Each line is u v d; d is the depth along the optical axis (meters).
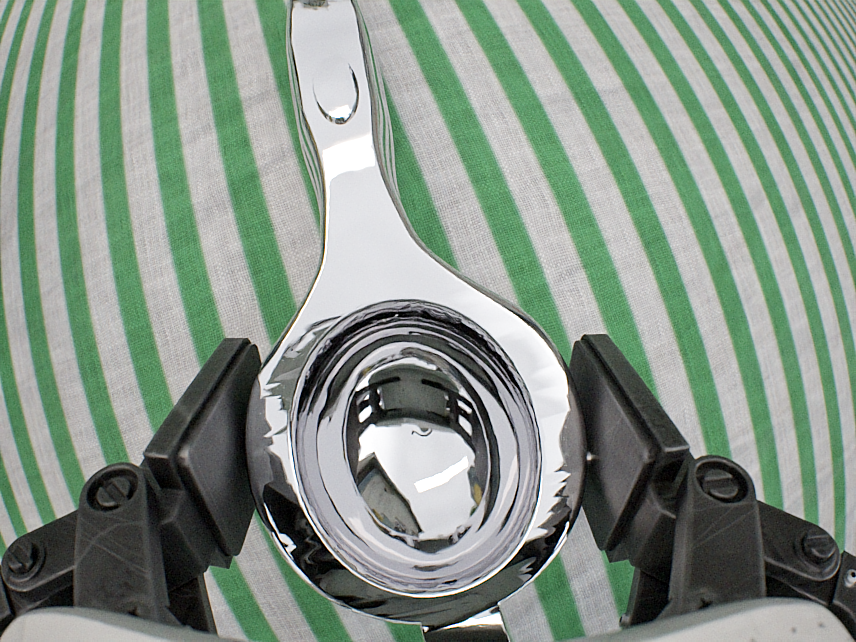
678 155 0.125
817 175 0.131
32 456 0.100
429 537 0.087
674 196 0.123
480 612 0.068
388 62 0.121
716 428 0.117
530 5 0.127
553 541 0.073
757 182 0.127
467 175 0.119
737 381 0.119
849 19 0.156
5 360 0.102
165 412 0.106
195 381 0.071
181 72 0.116
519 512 0.080
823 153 0.133
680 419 0.116
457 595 0.070
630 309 0.118
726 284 0.122
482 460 0.094
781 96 0.134
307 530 0.073
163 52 0.117
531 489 0.080
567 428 0.080
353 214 0.077
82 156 0.111
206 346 0.109
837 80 0.142
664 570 0.057
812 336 0.123
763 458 0.117
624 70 0.127
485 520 0.086
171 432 0.059
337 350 0.087
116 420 0.105
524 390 0.082
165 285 0.110
